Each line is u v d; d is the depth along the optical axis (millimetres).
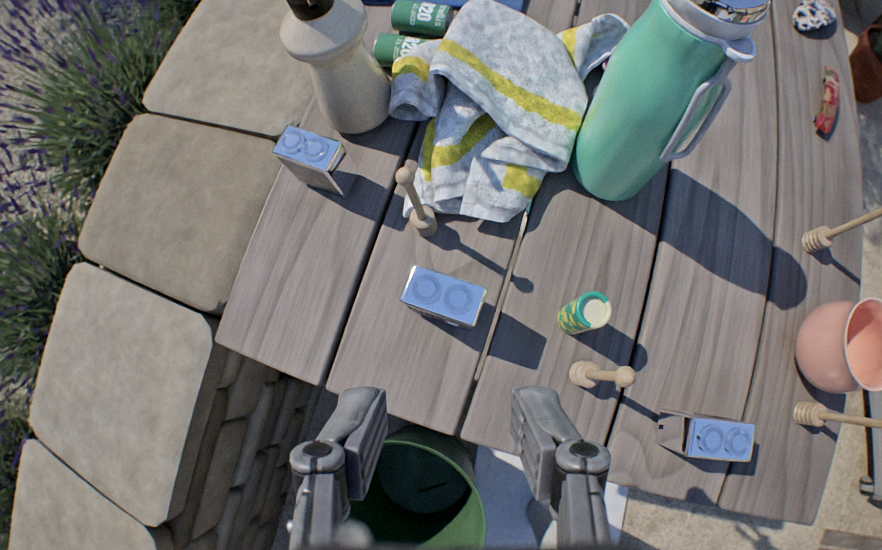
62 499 607
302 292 364
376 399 114
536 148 323
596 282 334
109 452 613
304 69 704
